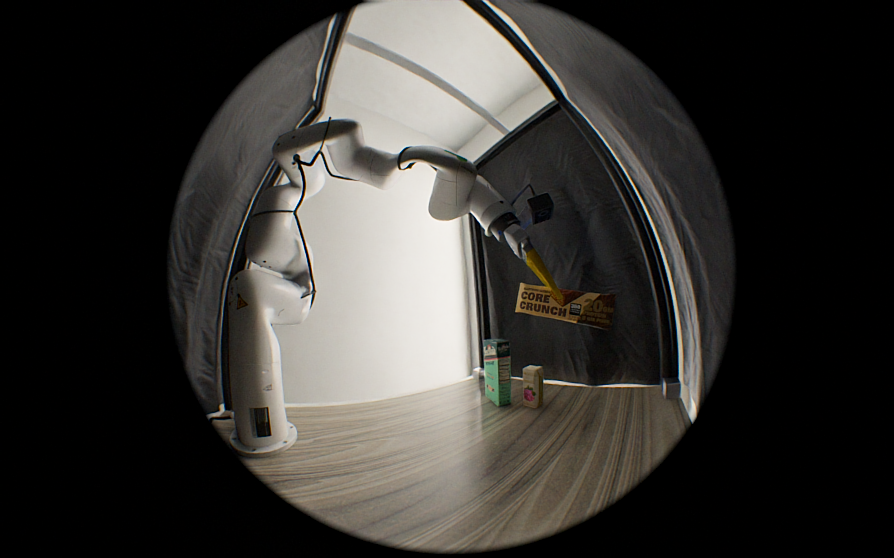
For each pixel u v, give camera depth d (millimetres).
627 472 86
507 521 79
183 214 103
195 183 110
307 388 577
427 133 1522
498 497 115
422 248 1193
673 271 244
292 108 316
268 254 232
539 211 305
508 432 260
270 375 183
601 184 424
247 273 187
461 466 180
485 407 382
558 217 544
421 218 1250
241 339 160
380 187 346
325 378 645
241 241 271
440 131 1509
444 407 397
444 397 464
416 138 1442
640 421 160
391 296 978
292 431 186
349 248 885
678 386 162
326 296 757
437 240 1293
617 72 106
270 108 226
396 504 105
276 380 192
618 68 98
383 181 326
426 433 276
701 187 82
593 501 72
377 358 834
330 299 766
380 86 980
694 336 155
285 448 144
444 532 72
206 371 147
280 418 171
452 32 621
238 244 265
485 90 1085
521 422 288
